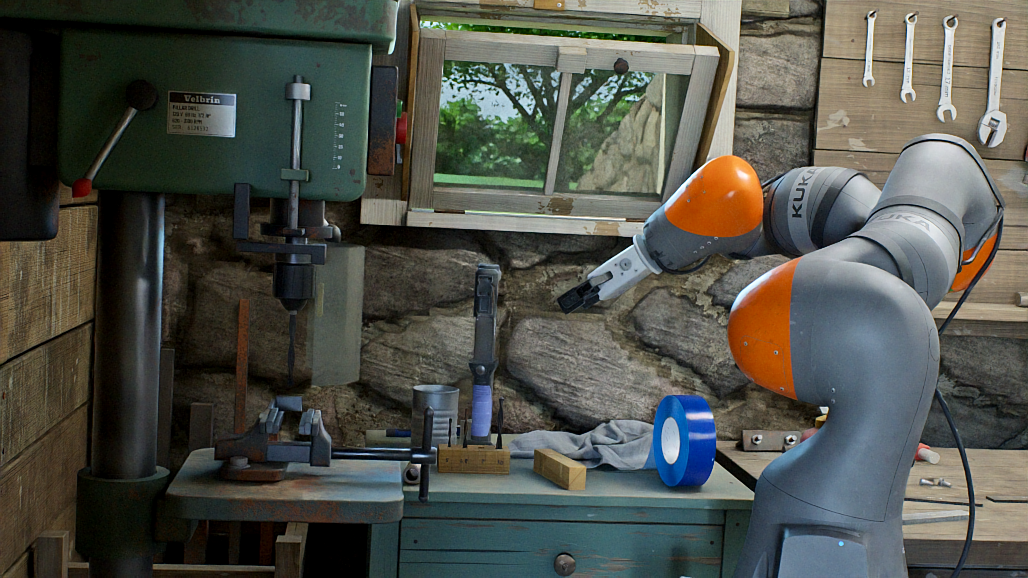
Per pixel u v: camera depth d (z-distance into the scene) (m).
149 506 1.490
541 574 2.193
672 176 2.615
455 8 2.616
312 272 1.513
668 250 2.181
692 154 2.582
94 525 1.477
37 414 2.165
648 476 2.342
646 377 2.712
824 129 2.683
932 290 1.689
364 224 2.638
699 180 2.153
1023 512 2.211
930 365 1.516
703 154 2.550
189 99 1.430
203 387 2.630
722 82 2.428
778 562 1.528
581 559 2.199
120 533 1.476
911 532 2.036
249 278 2.620
